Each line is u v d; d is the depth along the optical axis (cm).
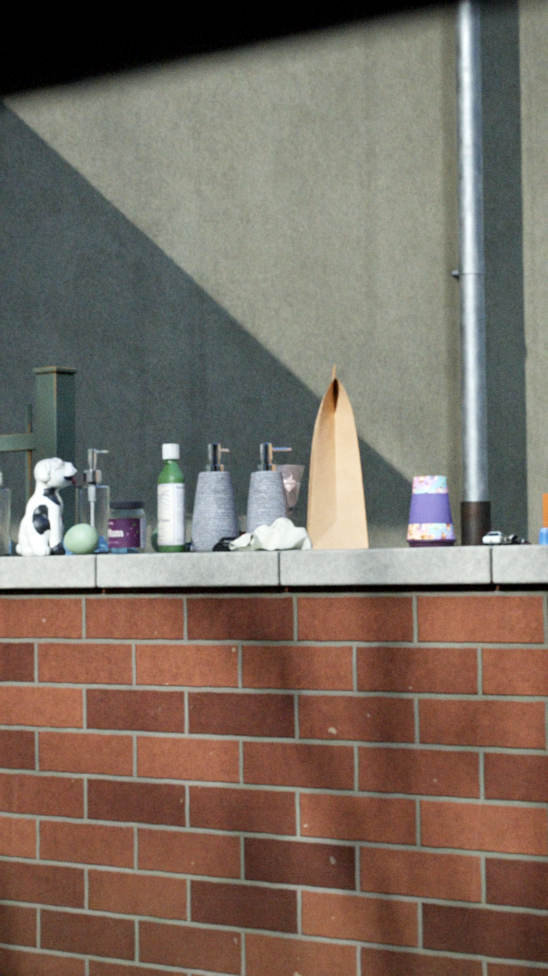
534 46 722.6
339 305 633.7
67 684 407.1
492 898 347.3
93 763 402.5
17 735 415.1
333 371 404.6
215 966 382.9
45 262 540.0
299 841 371.9
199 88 588.3
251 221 603.5
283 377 612.1
